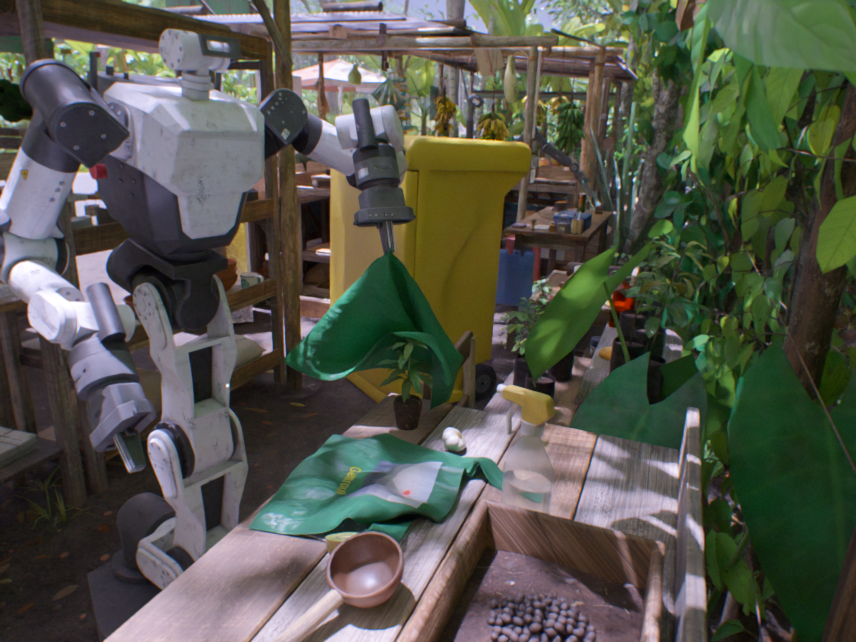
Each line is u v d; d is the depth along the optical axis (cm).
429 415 132.4
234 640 73.6
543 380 219.0
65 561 199.8
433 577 85.5
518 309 397.5
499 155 290.8
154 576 156.3
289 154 295.0
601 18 2610.7
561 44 1117.9
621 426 135.8
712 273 275.9
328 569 78.9
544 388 214.5
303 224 525.8
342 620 77.2
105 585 166.4
